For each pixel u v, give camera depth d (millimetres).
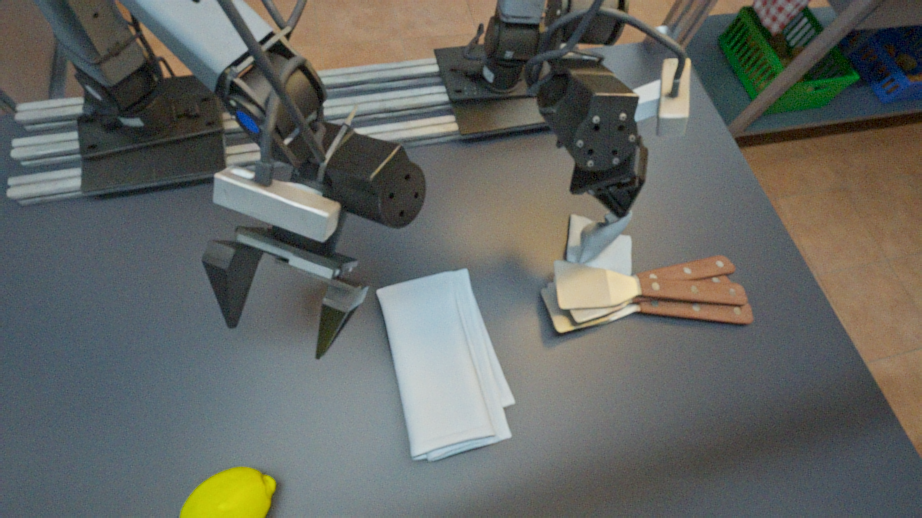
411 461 581
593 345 671
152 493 534
